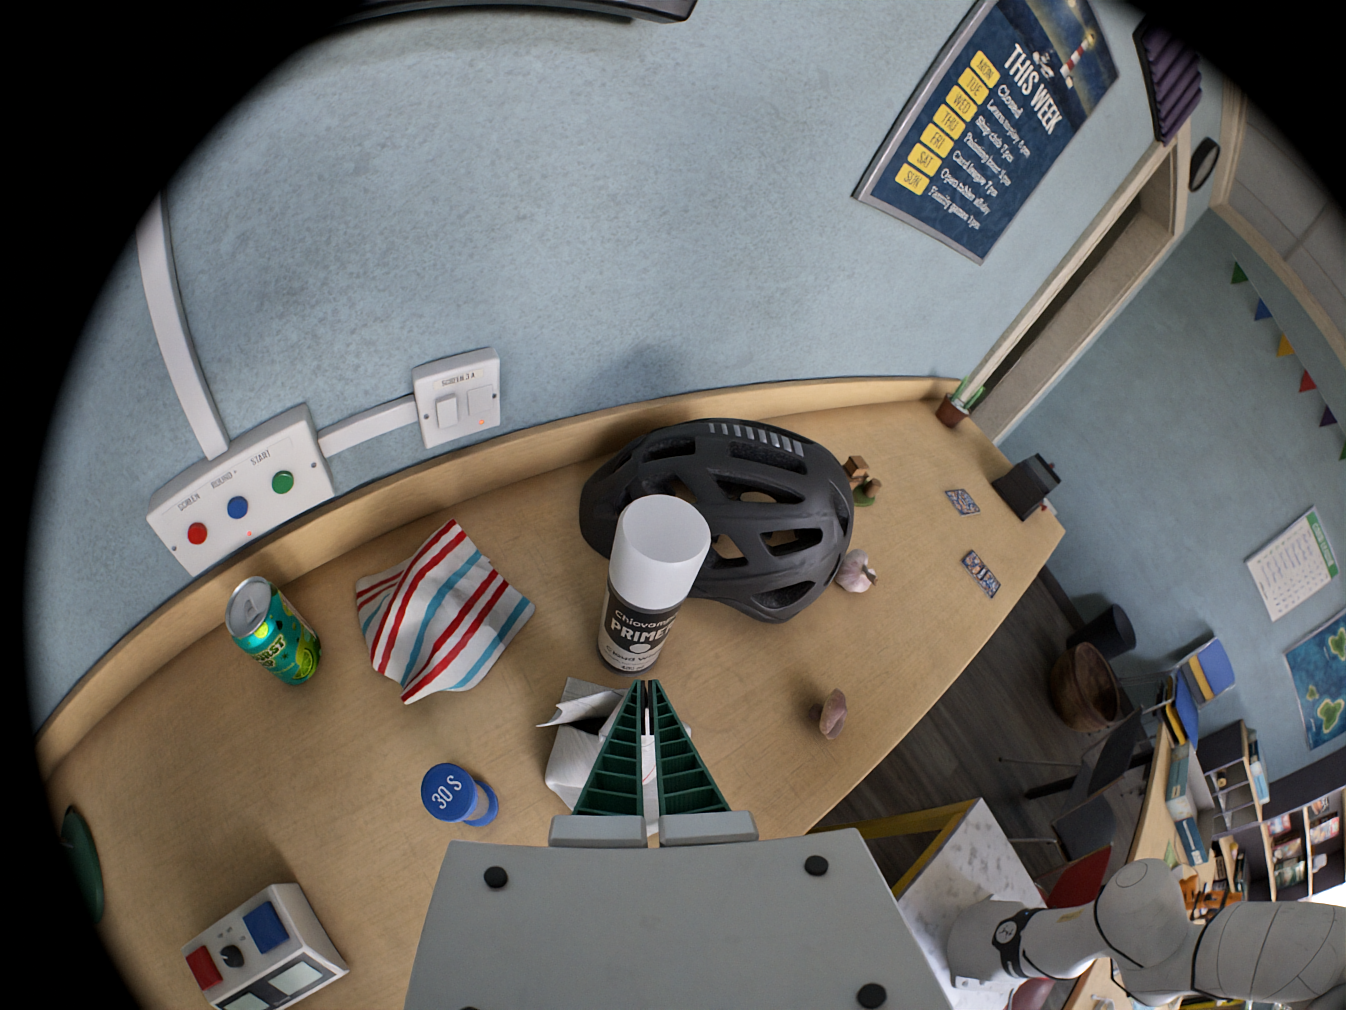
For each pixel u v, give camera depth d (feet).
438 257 0.727
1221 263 2.572
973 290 2.364
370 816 0.915
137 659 0.486
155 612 0.548
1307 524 3.164
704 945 0.254
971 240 1.755
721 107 0.709
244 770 0.736
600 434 1.733
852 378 2.619
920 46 0.530
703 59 0.518
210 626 0.806
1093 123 0.875
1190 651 6.086
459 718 1.175
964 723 5.794
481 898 0.252
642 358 1.591
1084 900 2.190
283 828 0.741
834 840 0.360
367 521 1.204
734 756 1.449
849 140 0.971
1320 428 2.321
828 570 1.531
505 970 0.203
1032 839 3.822
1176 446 5.106
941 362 3.181
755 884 0.311
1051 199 1.605
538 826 1.124
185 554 0.562
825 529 1.418
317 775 0.881
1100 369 5.674
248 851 0.627
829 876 0.321
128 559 0.374
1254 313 2.558
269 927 0.471
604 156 0.732
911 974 0.230
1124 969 0.920
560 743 1.113
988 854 2.139
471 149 0.502
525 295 1.029
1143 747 7.488
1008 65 0.550
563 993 0.199
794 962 0.245
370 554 1.263
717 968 0.237
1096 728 6.139
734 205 1.114
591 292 1.171
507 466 1.529
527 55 0.319
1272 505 3.776
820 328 2.036
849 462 2.197
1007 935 1.525
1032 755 6.027
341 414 0.883
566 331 1.255
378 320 0.750
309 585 1.106
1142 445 5.672
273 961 0.431
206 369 0.383
